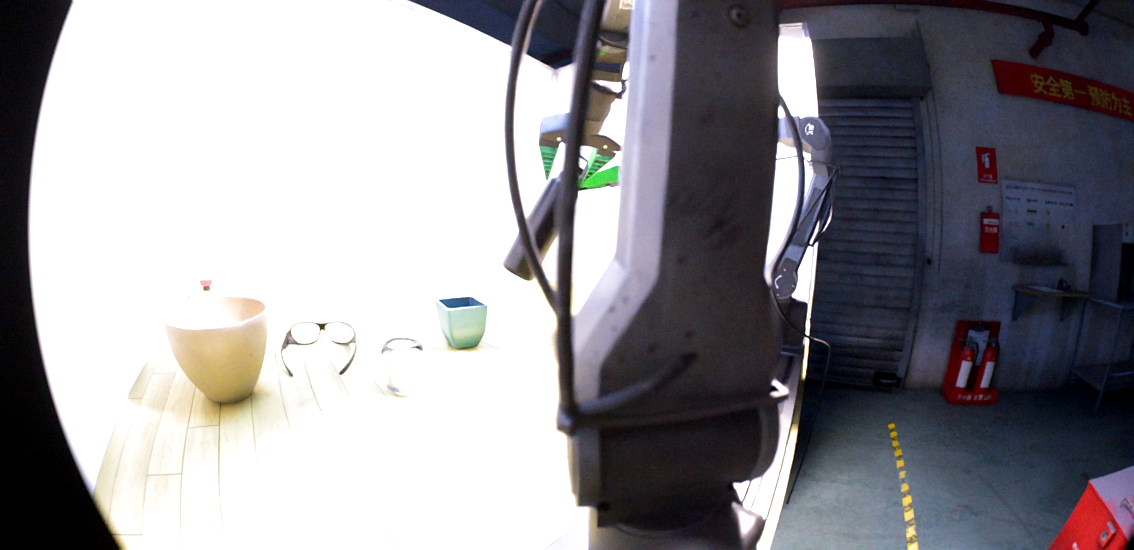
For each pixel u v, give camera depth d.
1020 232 1.325
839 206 2.202
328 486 0.172
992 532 0.365
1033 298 1.096
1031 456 0.569
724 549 0.092
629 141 0.111
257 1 0.400
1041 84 1.066
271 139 0.551
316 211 0.693
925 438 1.184
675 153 0.093
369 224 0.844
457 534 0.179
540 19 2.951
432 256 1.045
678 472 0.102
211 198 0.407
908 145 1.886
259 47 0.456
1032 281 1.236
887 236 1.975
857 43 1.856
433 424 0.332
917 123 1.781
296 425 0.229
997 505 0.470
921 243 1.786
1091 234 0.814
